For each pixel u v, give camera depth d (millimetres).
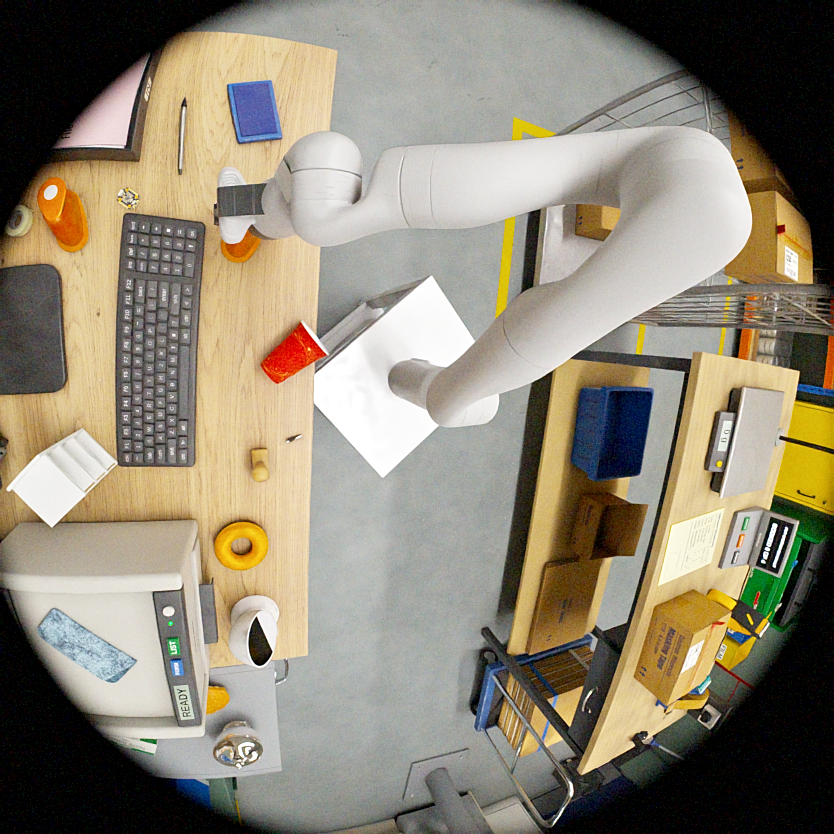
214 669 811
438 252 1549
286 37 1184
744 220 215
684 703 1256
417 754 2101
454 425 620
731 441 1039
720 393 1038
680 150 230
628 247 265
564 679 1893
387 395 899
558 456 1700
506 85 1502
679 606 1122
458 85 1434
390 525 1718
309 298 726
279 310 712
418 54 1354
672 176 224
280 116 641
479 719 1982
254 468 688
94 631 540
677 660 1038
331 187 338
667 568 1108
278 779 1796
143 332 619
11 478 593
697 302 1114
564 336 369
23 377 566
